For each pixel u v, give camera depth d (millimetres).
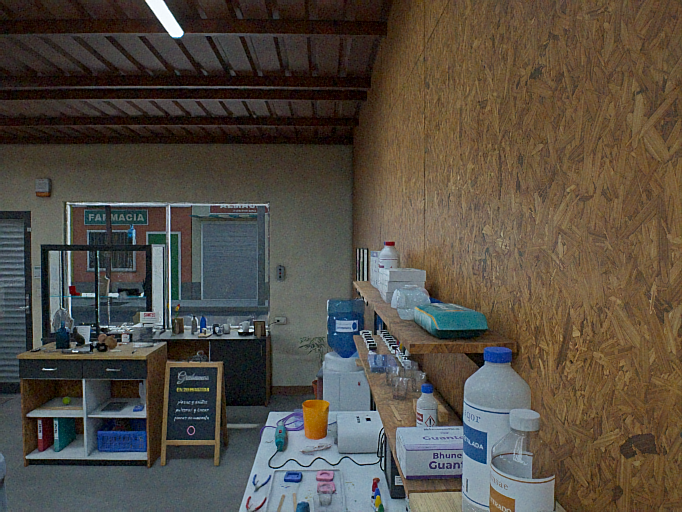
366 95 3767
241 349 5049
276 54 3043
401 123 2130
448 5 1327
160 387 3913
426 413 1082
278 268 5426
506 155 916
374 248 3218
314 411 2035
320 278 5492
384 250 1704
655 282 500
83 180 5364
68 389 4053
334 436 2087
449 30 1320
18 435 4215
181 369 3843
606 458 584
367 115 3708
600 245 603
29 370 3573
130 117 4515
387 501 1548
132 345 3951
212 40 2883
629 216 544
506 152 916
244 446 4077
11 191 5336
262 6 2417
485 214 1037
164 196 5403
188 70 3314
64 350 3631
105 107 4190
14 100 3680
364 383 3240
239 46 2915
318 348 5512
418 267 1758
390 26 2460
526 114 824
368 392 3243
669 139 478
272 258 5466
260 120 4561
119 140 5309
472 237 1127
